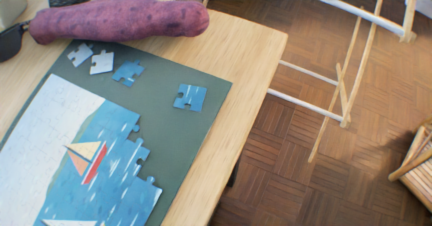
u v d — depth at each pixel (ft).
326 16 4.879
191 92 1.141
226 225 3.160
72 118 1.083
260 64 1.240
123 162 0.997
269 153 3.600
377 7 2.292
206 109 1.112
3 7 1.313
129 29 1.131
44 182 0.944
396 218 3.096
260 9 4.910
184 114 1.101
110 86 1.166
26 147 1.013
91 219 0.888
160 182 0.970
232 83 1.173
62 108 1.106
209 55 1.263
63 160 0.993
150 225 0.894
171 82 1.173
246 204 3.284
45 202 0.905
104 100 1.125
